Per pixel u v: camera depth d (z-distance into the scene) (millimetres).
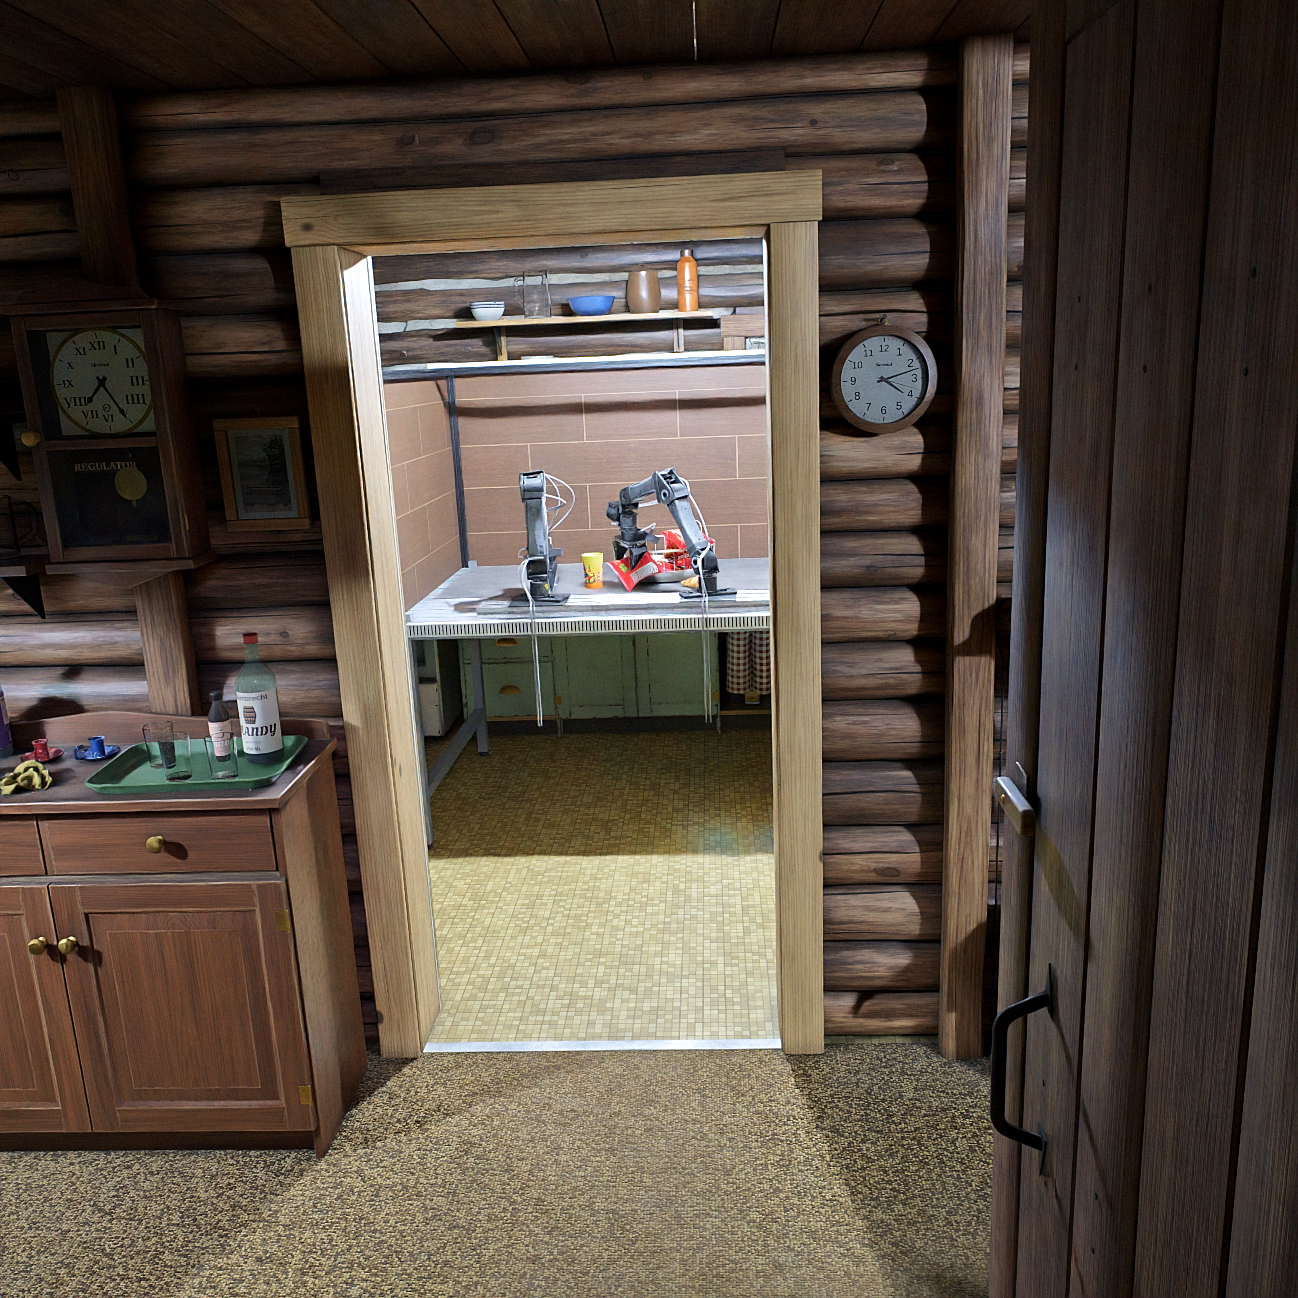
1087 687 891
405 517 4109
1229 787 647
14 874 2406
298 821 2449
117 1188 2478
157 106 2427
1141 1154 810
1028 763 1063
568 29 2107
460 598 4296
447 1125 2636
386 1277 2203
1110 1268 878
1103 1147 886
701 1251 2233
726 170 2411
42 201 2490
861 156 2407
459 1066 2857
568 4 1960
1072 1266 976
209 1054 2472
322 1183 2465
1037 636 1022
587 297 5163
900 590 2625
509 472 4855
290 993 2426
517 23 2056
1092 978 901
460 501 4876
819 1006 2814
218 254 2525
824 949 2846
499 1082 2786
